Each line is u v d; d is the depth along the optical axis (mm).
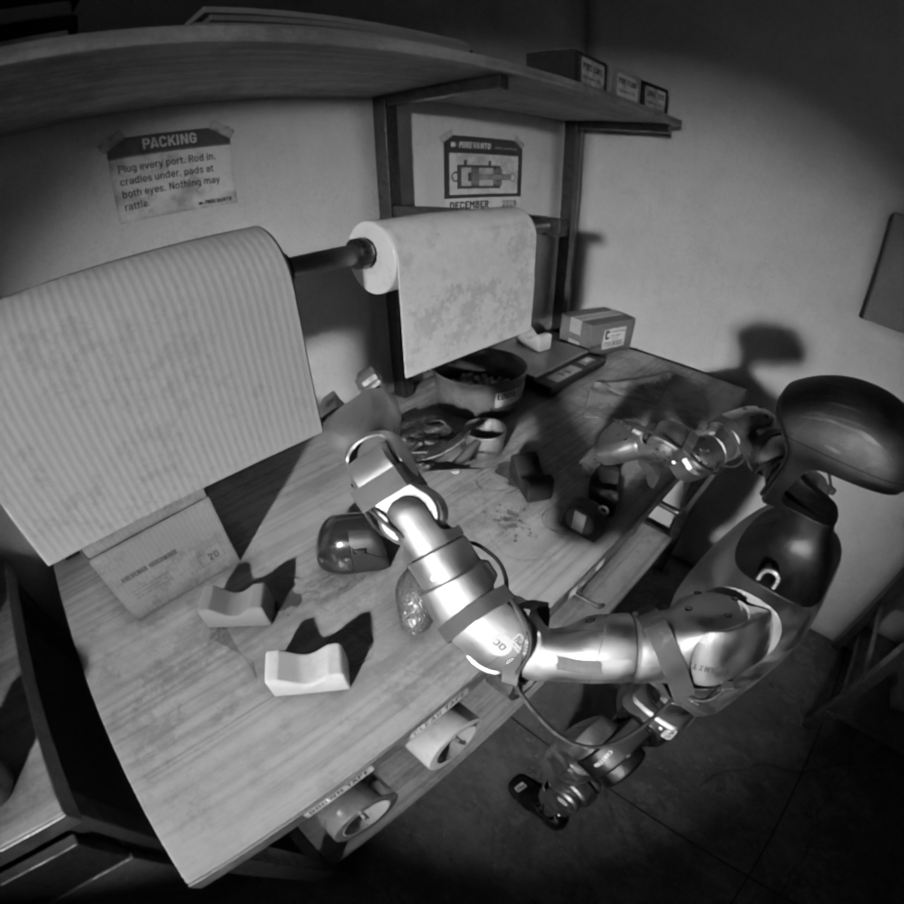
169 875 531
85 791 455
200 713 498
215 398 374
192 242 338
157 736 464
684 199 1138
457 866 914
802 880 729
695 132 1002
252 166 688
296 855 621
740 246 1096
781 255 1024
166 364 330
